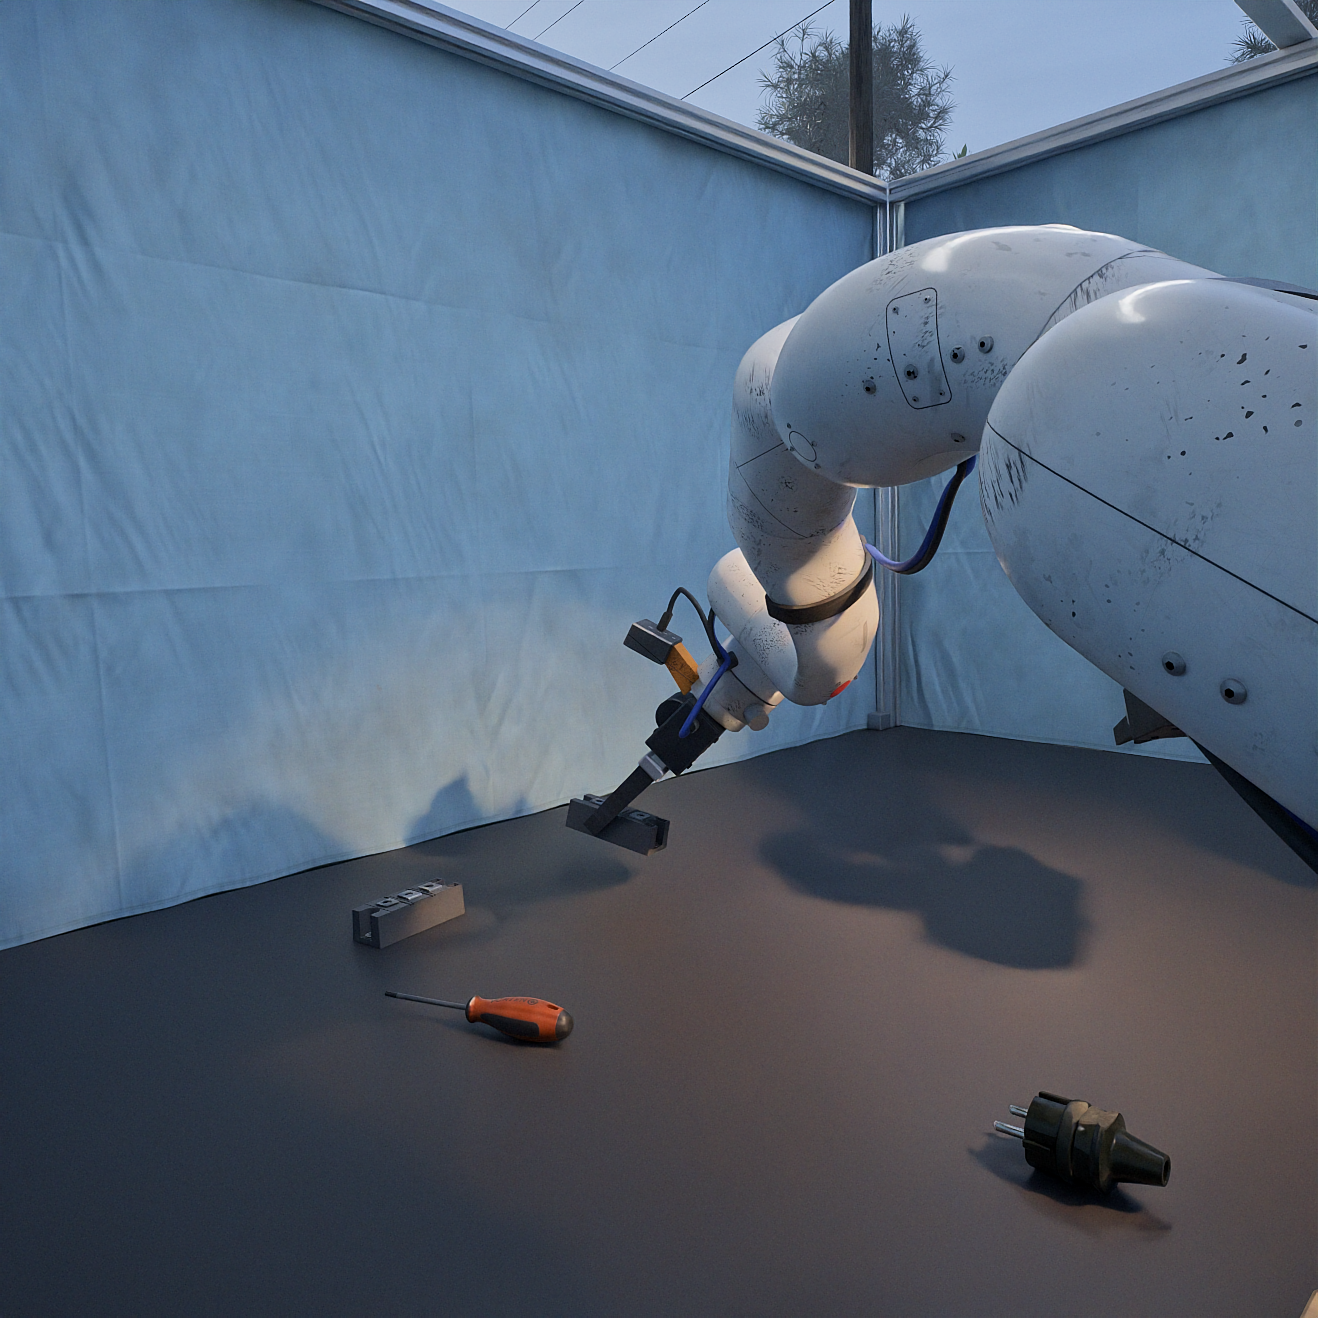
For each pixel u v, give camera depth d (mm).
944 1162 509
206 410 925
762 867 982
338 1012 699
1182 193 1308
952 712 1638
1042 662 1515
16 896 840
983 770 1359
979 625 1588
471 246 1112
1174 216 1318
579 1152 528
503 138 1129
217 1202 496
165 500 907
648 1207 482
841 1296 421
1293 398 204
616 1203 485
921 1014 668
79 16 835
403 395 1062
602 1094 583
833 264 1558
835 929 819
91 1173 523
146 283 885
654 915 864
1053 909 848
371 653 1052
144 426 889
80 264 847
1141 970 724
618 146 1246
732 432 589
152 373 892
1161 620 229
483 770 1167
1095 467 237
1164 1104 554
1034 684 1528
